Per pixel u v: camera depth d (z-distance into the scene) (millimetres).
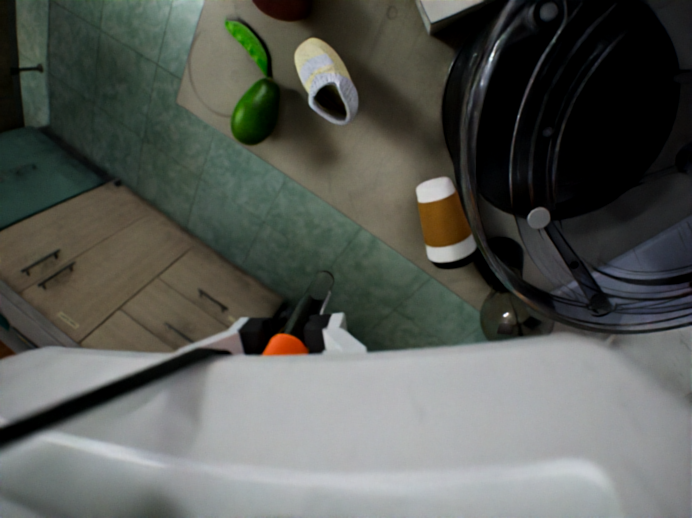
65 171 1341
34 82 1350
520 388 51
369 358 71
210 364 75
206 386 65
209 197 1438
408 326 1527
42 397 62
